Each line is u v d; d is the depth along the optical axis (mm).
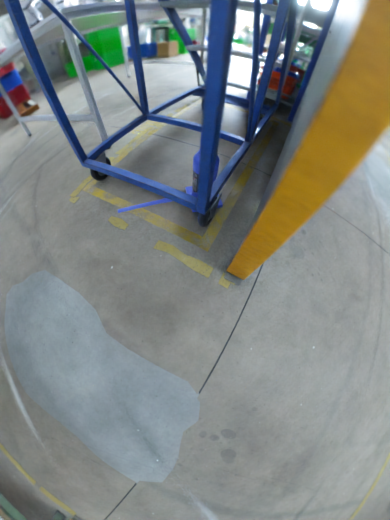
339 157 136
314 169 167
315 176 174
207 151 321
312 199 203
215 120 251
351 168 136
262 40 614
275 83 920
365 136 100
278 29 220
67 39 282
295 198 219
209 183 408
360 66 55
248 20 5639
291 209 240
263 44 638
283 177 203
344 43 70
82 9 204
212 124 261
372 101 71
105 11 268
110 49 1711
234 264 512
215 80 186
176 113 1031
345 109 93
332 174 157
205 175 384
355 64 56
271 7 208
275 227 293
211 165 352
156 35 3008
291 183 203
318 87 192
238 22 5161
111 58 1874
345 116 99
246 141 644
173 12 356
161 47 2010
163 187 531
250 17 5494
